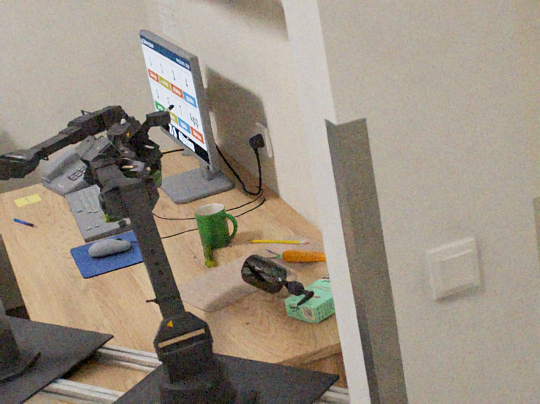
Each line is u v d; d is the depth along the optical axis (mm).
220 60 3365
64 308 2676
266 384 2101
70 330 2470
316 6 1544
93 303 2674
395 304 1712
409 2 1583
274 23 2756
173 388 1980
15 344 2362
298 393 2051
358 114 1604
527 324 1806
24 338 2451
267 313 2462
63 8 4147
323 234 1802
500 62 1658
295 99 2761
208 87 3608
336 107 1590
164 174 3493
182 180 3365
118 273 2819
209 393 1980
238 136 3407
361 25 1568
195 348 1999
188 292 2630
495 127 1685
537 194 1743
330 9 1546
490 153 1695
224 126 3544
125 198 2033
